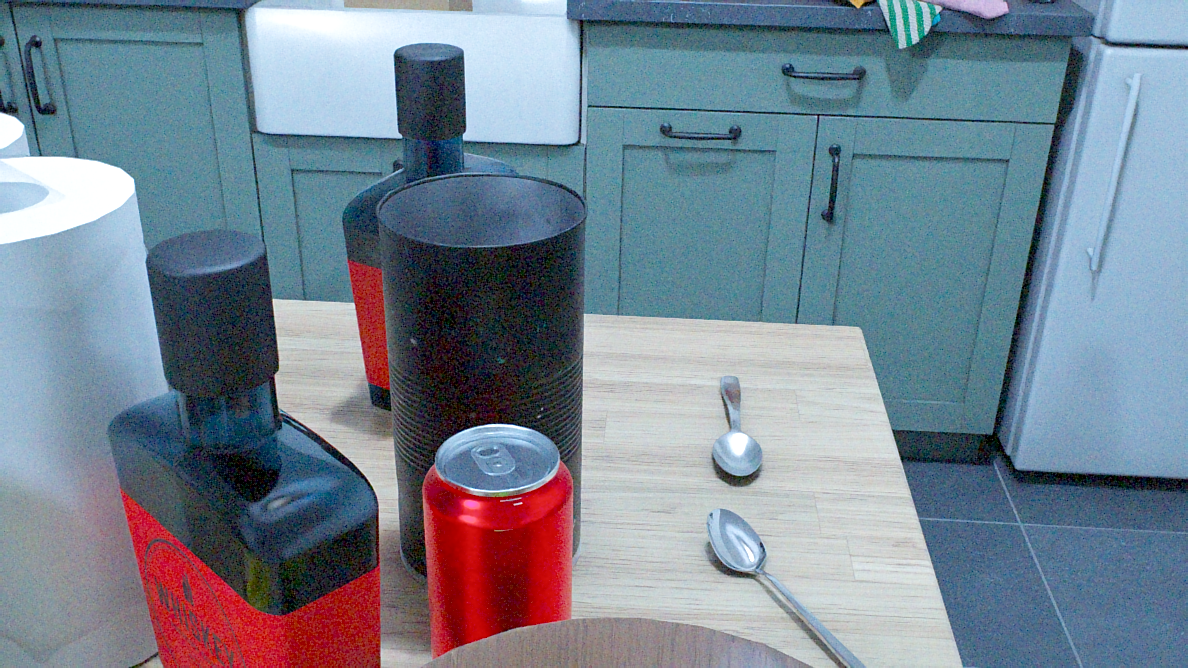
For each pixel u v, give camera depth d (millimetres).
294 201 2155
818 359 860
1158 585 2029
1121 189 2002
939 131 2007
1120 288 2083
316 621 444
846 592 623
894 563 646
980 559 2086
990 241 2098
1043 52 1935
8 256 456
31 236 460
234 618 448
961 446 2360
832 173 2014
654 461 734
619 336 888
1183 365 2141
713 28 1956
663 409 791
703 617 603
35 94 2049
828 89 1988
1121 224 2029
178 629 501
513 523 487
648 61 1989
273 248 2197
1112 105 1939
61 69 2077
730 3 1900
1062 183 2075
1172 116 1940
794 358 861
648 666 483
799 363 854
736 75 1989
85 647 543
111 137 2128
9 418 484
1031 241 2234
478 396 555
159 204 2181
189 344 424
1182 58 1897
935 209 2079
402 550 636
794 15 1900
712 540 643
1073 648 1884
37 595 524
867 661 576
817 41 1954
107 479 517
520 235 621
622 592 620
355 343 870
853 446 754
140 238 515
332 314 913
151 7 2008
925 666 574
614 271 2168
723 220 2117
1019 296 2133
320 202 2157
